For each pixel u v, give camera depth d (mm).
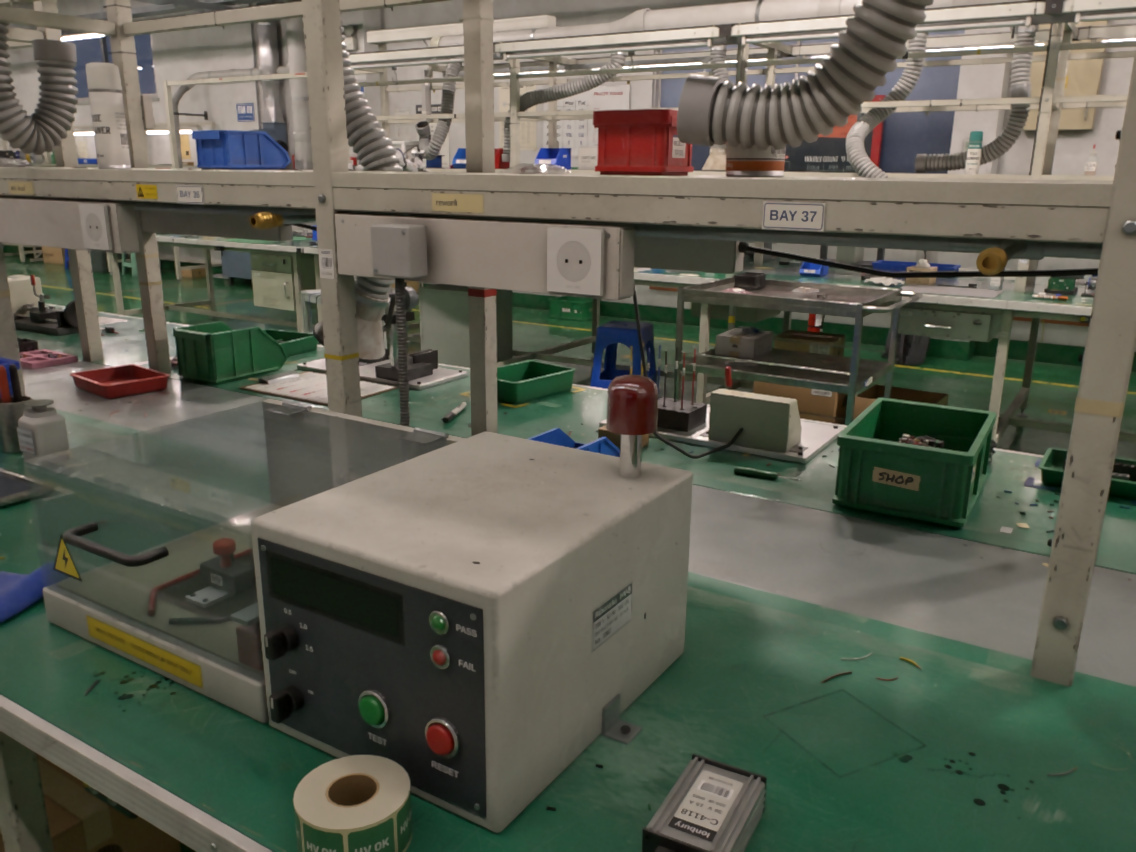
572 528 804
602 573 819
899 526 1396
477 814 745
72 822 1590
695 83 1215
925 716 908
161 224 2194
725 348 4186
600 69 5000
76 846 1593
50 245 1806
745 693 944
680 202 1076
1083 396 893
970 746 861
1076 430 904
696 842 688
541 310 8824
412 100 9158
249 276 10083
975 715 910
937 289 4183
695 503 1483
